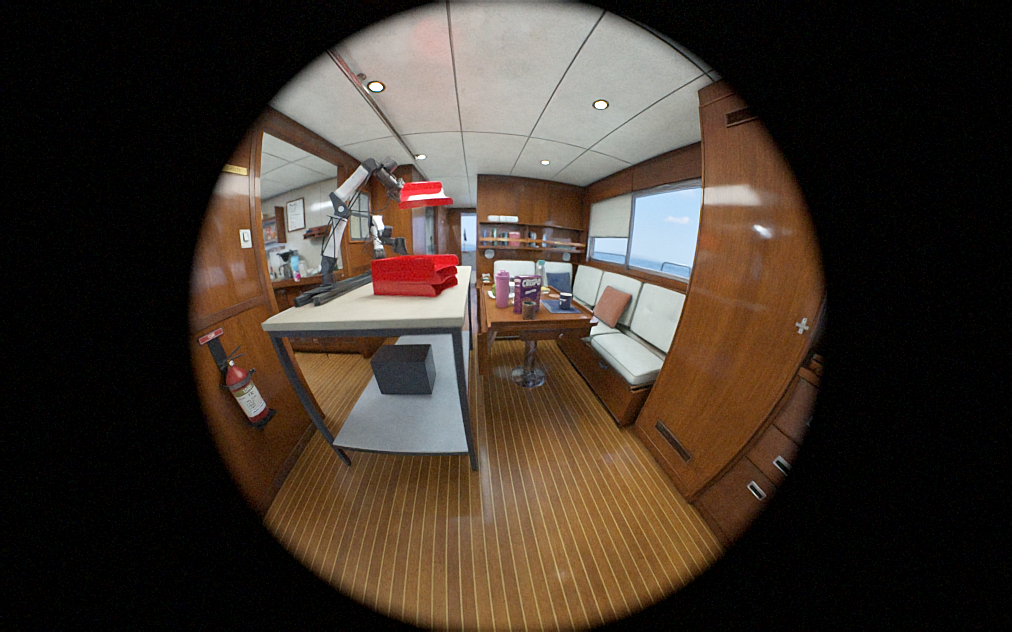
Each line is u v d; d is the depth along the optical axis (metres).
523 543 0.531
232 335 0.414
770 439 0.283
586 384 1.580
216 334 0.329
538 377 1.662
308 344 1.637
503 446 1.030
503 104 0.821
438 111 0.847
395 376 1.032
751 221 0.375
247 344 0.495
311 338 1.622
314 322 0.457
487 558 0.467
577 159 1.520
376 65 0.388
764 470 0.263
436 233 3.060
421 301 0.671
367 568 0.326
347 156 1.104
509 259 2.519
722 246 0.519
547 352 2.095
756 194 0.326
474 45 0.390
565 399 1.417
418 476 0.794
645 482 0.726
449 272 0.952
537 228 2.453
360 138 0.945
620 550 0.444
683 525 0.452
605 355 1.290
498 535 0.564
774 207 0.276
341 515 0.491
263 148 0.539
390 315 0.530
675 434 0.729
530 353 1.558
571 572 0.399
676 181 0.971
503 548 0.510
